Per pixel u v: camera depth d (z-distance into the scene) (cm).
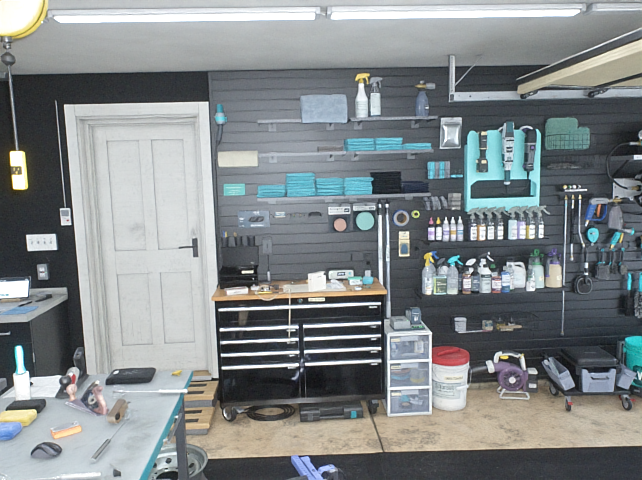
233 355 368.2
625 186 415.9
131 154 411.9
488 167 403.1
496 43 330.1
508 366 410.2
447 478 307.4
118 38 293.1
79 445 179.0
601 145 413.4
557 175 415.8
